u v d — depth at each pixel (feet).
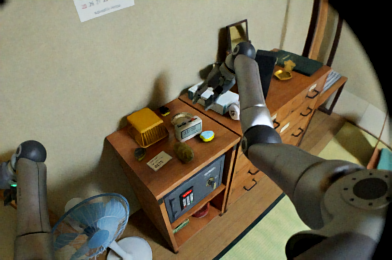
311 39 3.691
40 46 1.907
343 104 5.790
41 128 2.419
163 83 3.172
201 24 2.924
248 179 4.170
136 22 2.359
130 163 2.610
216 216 4.536
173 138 2.807
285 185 1.015
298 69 3.516
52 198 3.140
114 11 2.134
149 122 2.682
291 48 4.922
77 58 2.210
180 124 2.594
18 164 1.437
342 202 0.589
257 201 4.631
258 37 3.882
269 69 2.603
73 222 2.329
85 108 2.634
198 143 2.677
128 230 4.612
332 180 0.741
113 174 3.680
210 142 2.658
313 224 0.812
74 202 2.511
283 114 3.277
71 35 2.027
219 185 3.519
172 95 3.435
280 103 2.999
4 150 2.268
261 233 4.144
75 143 2.844
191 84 3.553
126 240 4.339
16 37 1.720
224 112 2.983
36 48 1.895
